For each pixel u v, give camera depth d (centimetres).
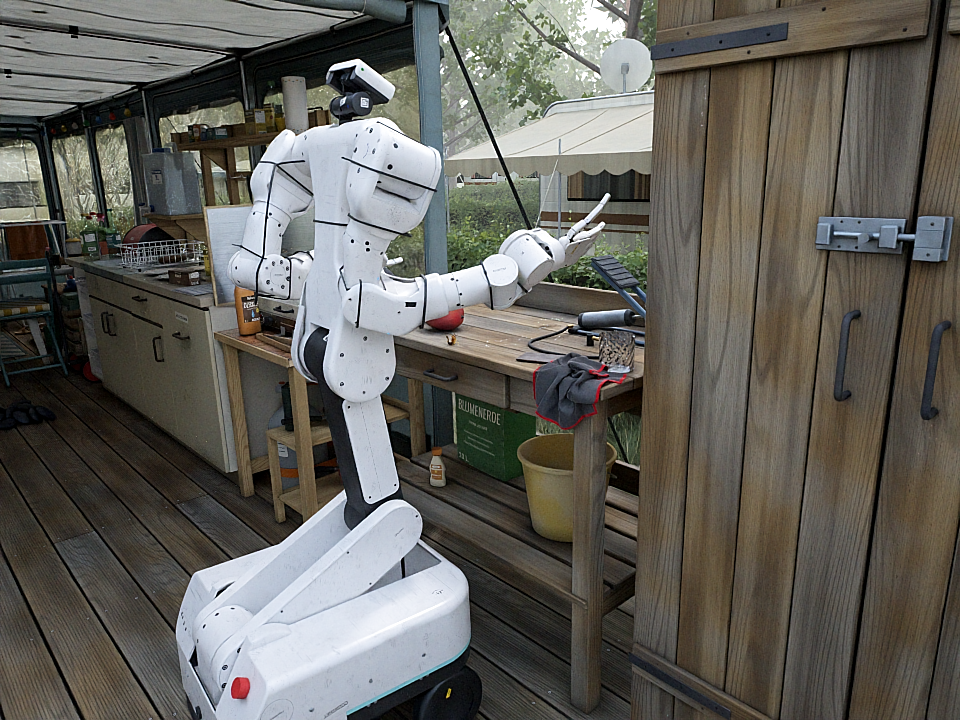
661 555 146.0
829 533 118.1
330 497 259.6
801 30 104.7
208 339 279.8
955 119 93.9
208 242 270.9
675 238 129.0
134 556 251.5
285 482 284.8
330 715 141.6
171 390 328.3
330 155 143.1
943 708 109.9
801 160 109.7
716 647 140.1
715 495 133.3
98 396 438.4
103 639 206.6
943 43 93.3
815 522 119.6
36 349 565.2
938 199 97.1
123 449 351.2
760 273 118.2
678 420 136.3
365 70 139.6
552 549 188.0
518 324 209.9
